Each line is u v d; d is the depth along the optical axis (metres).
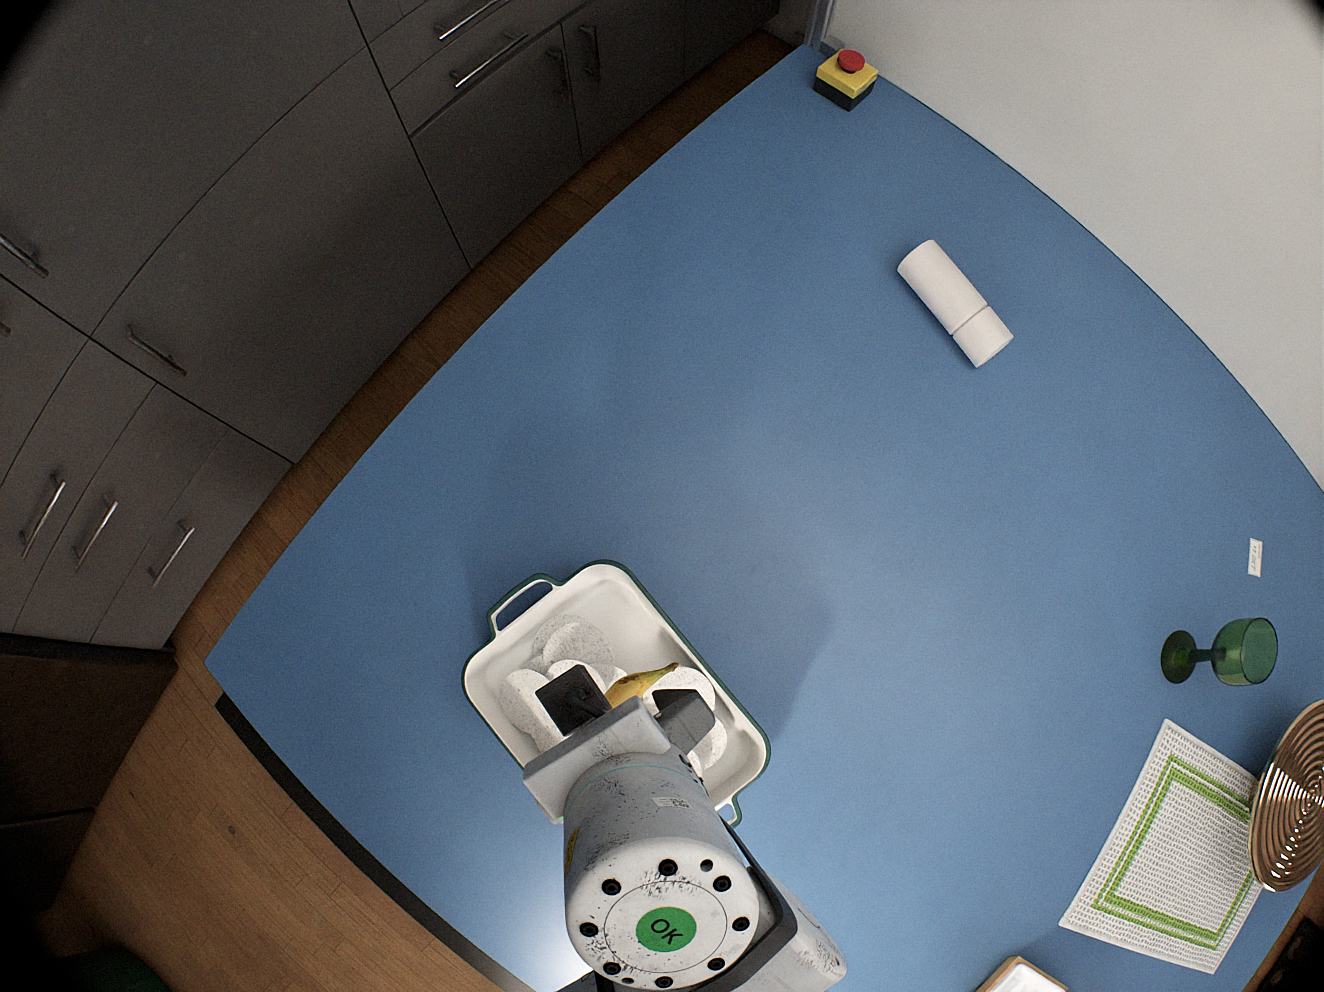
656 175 0.948
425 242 1.391
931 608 0.822
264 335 1.148
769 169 0.953
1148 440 0.875
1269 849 0.628
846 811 0.768
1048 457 0.866
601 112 1.565
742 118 0.975
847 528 0.843
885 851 0.756
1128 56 0.644
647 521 0.841
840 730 0.790
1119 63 0.664
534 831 0.758
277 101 0.814
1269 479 0.867
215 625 1.515
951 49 0.858
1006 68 0.816
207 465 1.214
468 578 0.823
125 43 0.515
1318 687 0.789
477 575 0.824
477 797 0.765
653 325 0.895
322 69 0.841
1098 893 0.730
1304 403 0.797
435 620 0.811
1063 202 0.946
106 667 1.133
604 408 0.871
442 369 0.880
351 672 0.794
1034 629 0.817
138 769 1.412
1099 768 0.775
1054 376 0.892
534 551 0.831
